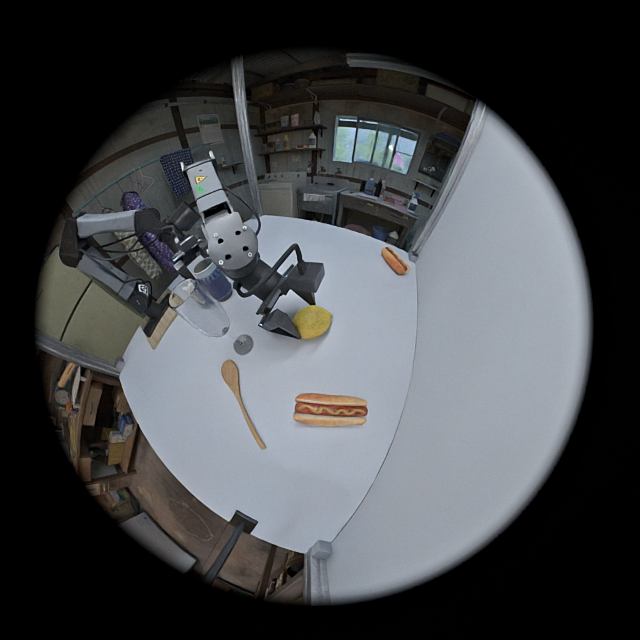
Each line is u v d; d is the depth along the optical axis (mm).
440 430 133
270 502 153
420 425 181
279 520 127
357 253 509
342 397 248
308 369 304
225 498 140
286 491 172
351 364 311
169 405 229
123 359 252
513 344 68
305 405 226
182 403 239
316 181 1431
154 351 292
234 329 343
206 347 315
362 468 200
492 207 85
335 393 281
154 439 169
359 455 215
